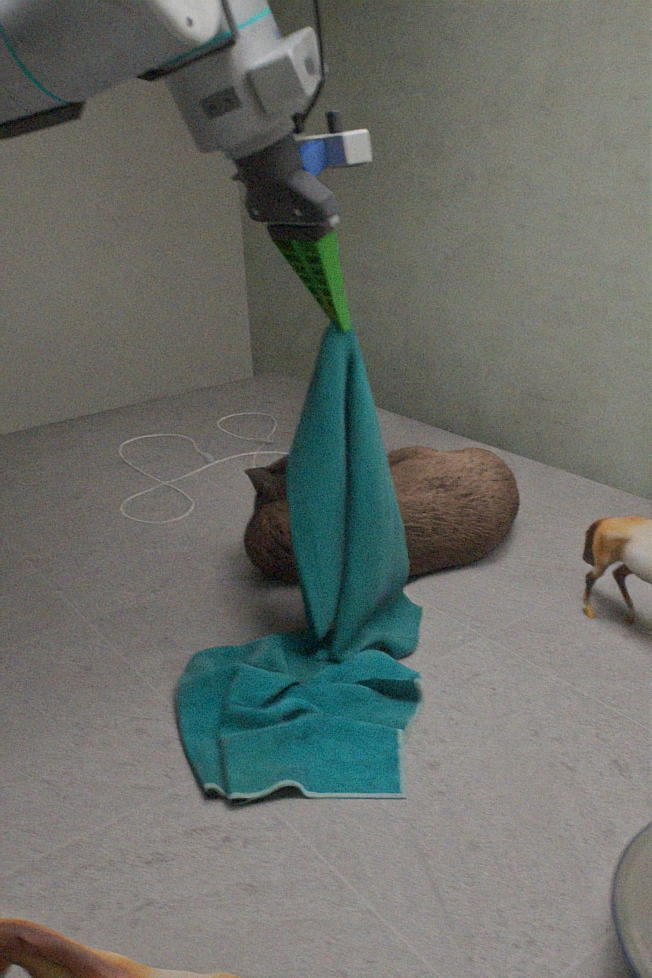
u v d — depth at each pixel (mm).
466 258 1525
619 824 697
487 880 652
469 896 639
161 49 591
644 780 740
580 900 632
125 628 999
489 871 659
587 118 1259
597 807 714
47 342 1921
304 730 789
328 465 847
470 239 1506
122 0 558
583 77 1247
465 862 668
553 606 1003
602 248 1293
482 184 1452
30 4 577
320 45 698
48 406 1964
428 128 1520
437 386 1672
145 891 656
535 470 1379
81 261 1913
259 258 2077
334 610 900
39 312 1893
